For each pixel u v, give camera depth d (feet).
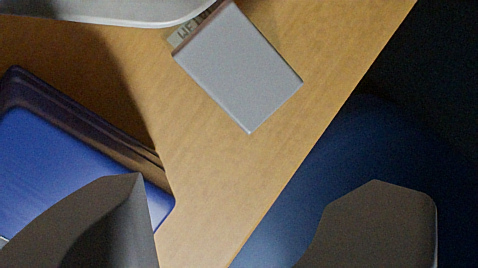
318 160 2.348
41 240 0.542
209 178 1.306
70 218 0.577
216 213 1.336
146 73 1.202
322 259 0.480
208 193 1.316
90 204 0.604
